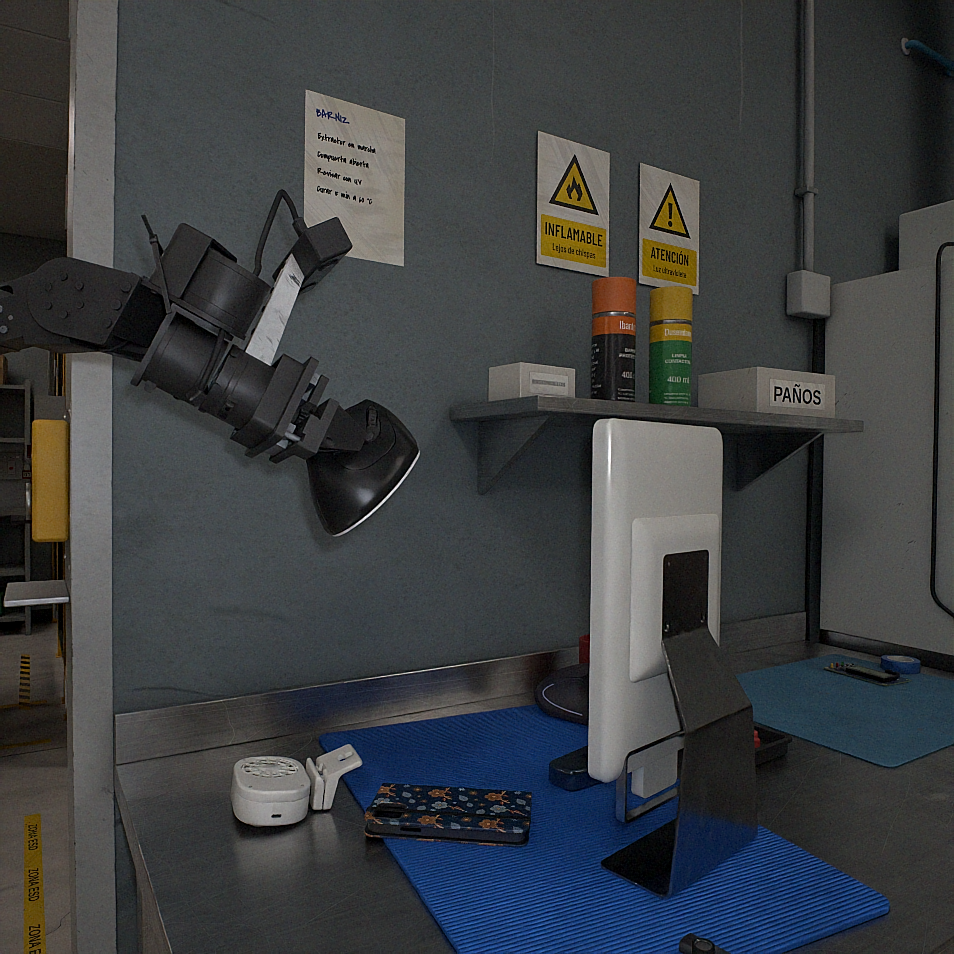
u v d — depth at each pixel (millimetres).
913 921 556
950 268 1307
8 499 5514
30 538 5629
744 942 525
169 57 870
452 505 1088
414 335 1049
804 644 1476
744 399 1204
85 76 821
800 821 721
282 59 941
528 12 1140
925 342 1346
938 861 644
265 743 918
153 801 751
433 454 1069
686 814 586
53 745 3165
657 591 616
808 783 811
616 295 1064
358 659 1015
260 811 688
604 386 1072
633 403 973
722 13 1373
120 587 856
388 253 1023
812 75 1471
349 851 659
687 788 586
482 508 1115
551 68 1166
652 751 653
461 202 1085
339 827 704
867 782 813
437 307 1068
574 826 701
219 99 901
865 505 1447
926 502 1346
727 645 1387
